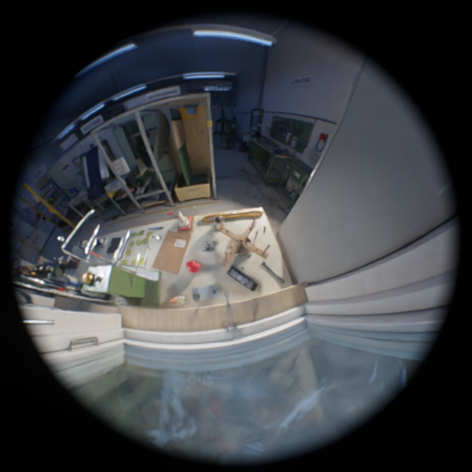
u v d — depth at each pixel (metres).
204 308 0.409
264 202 2.322
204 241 0.718
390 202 0.126
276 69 1.053
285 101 1.543
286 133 2.057
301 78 0.795
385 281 0.122
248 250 0.680
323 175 0.343
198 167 2.411
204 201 2.242
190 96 0.663
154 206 2.139
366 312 0.134
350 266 0.282
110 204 1.767
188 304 0.508
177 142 1.204
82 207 1.701
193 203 2.199
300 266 0.598
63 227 1.389
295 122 1.593
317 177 0.377
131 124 0.833
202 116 1.415
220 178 2.791
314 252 0.477
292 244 0.662
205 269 0.620
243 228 0.791
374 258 0.190
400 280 0.085
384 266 0.129
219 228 0.704
